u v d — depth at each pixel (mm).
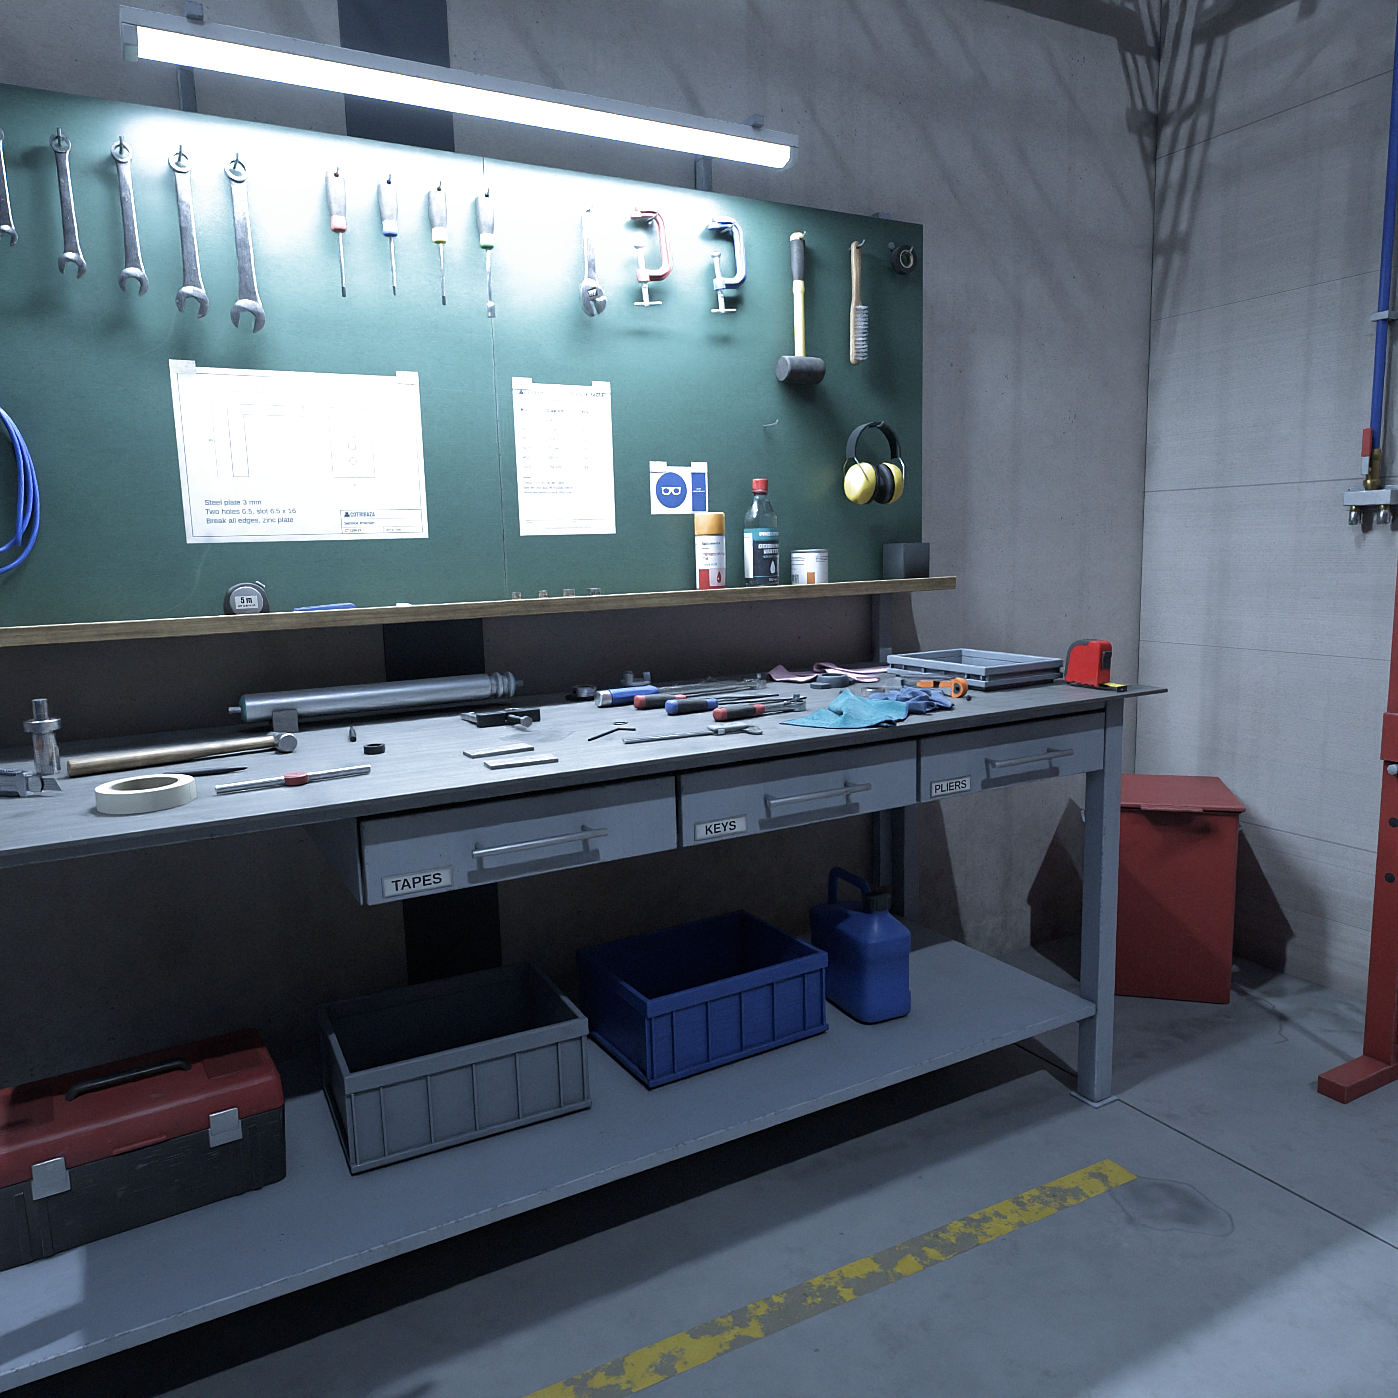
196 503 1830
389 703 1933
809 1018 2059
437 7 1977
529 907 2286
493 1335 1617
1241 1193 1910
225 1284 1417
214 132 1778
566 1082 1802
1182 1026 2554
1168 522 3019
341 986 2107
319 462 1919
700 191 2224
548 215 2072
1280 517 2731
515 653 2203
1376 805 2591
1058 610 2966
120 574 1787
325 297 1892
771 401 2368
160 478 1799
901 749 1839
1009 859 2987
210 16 1804
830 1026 2114
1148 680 3128
